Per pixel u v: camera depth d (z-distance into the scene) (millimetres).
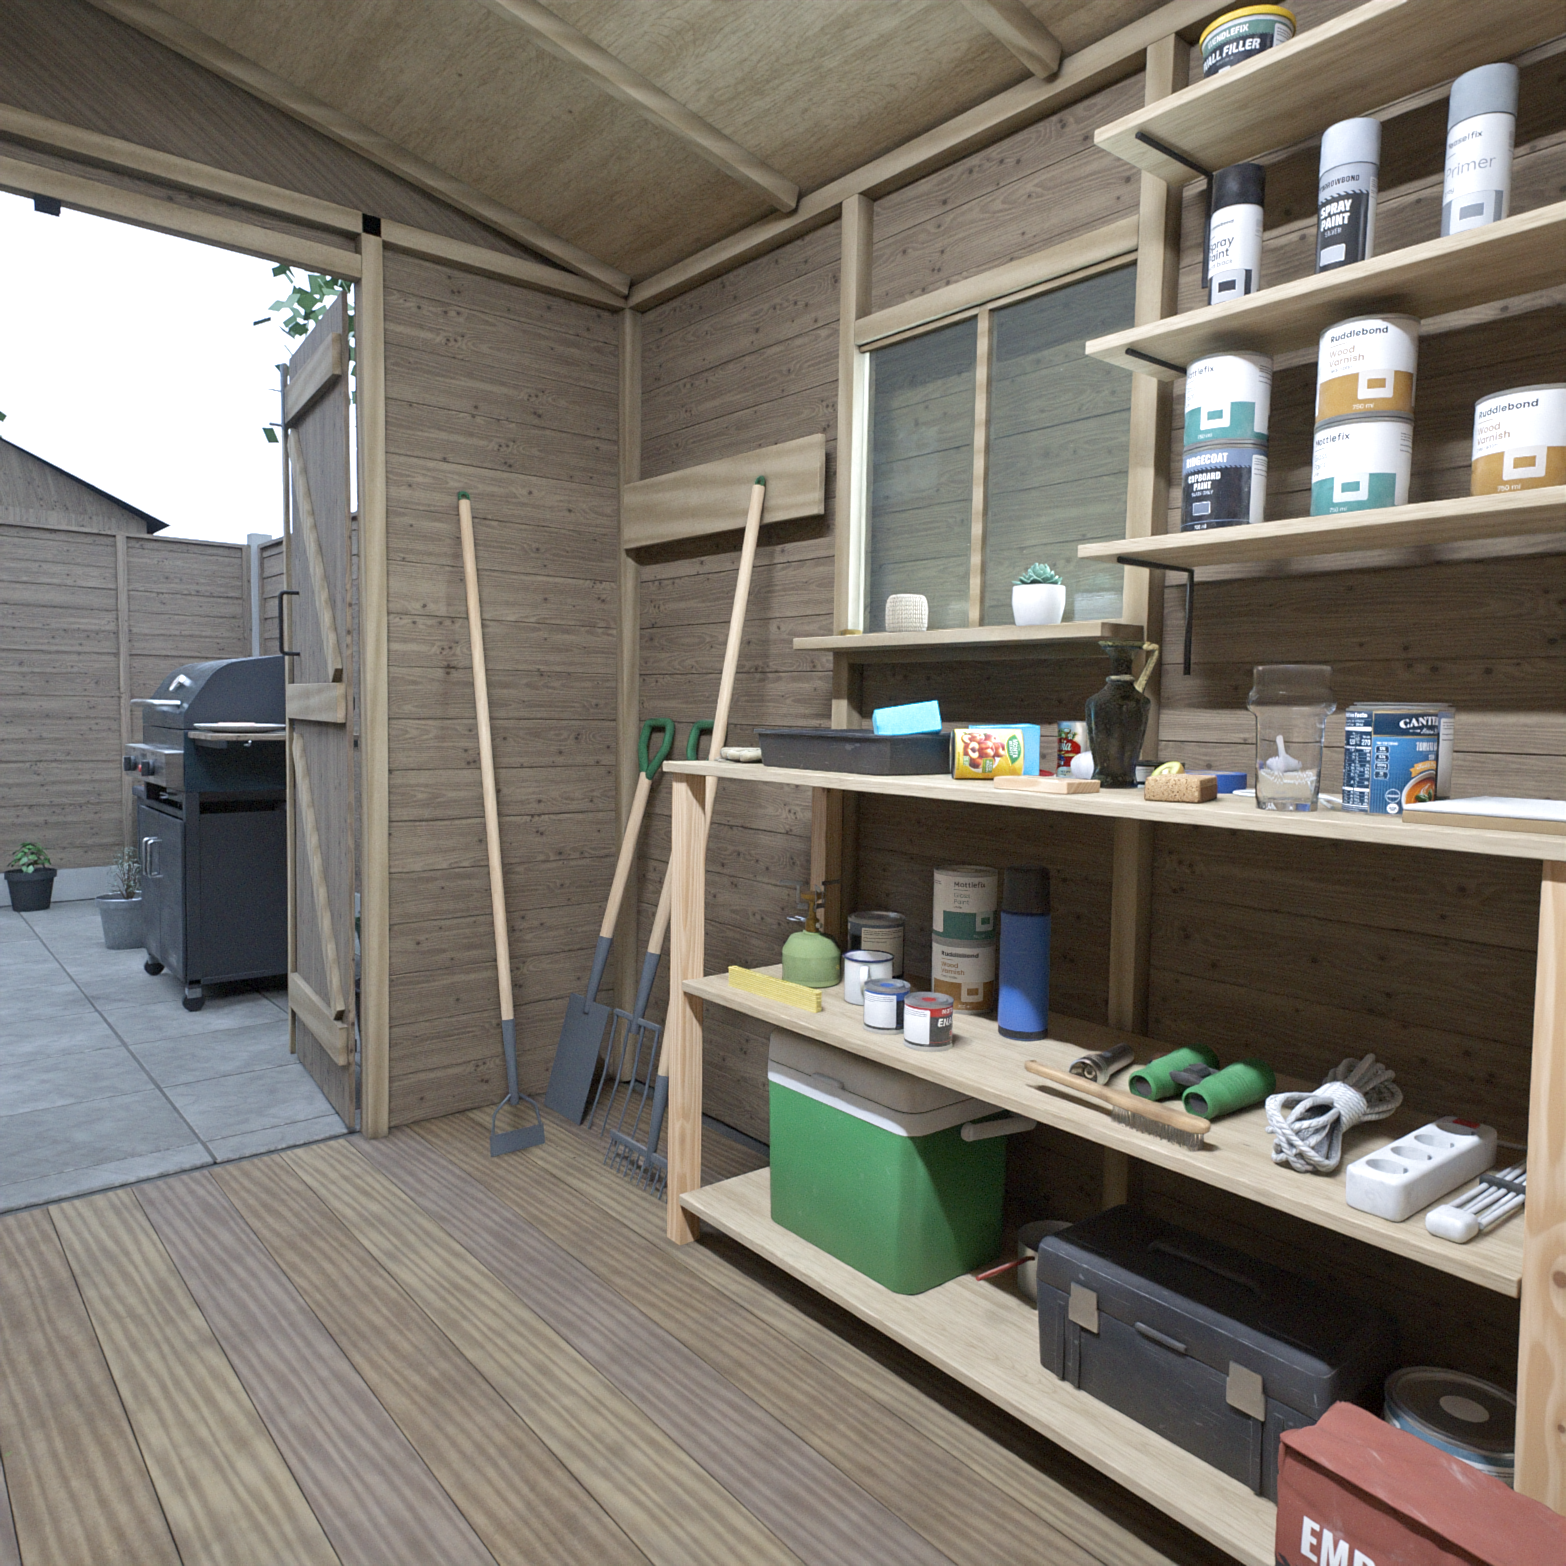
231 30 2211
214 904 3660
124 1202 2273
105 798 5660
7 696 5390
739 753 2066
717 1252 2091
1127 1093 1404
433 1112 2740
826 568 2394
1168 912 1790
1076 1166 1940
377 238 2492
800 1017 1847
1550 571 1382
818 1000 1878
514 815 2826
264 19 2159
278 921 3785
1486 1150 1278
